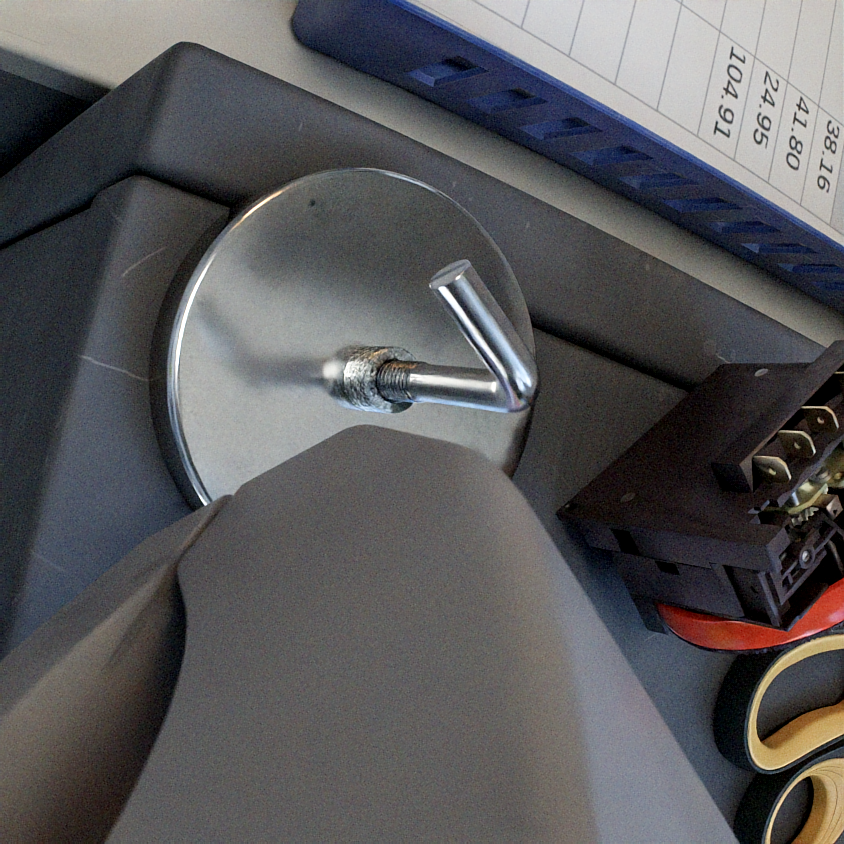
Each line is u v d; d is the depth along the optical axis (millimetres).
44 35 300
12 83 340
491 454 235
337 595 64
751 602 222
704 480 239
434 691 50
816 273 445
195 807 52
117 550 205
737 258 462
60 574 199
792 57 433
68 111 361
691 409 274
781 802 303
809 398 232
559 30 366
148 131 203
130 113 216
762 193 426
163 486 209
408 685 52
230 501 110
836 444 226
